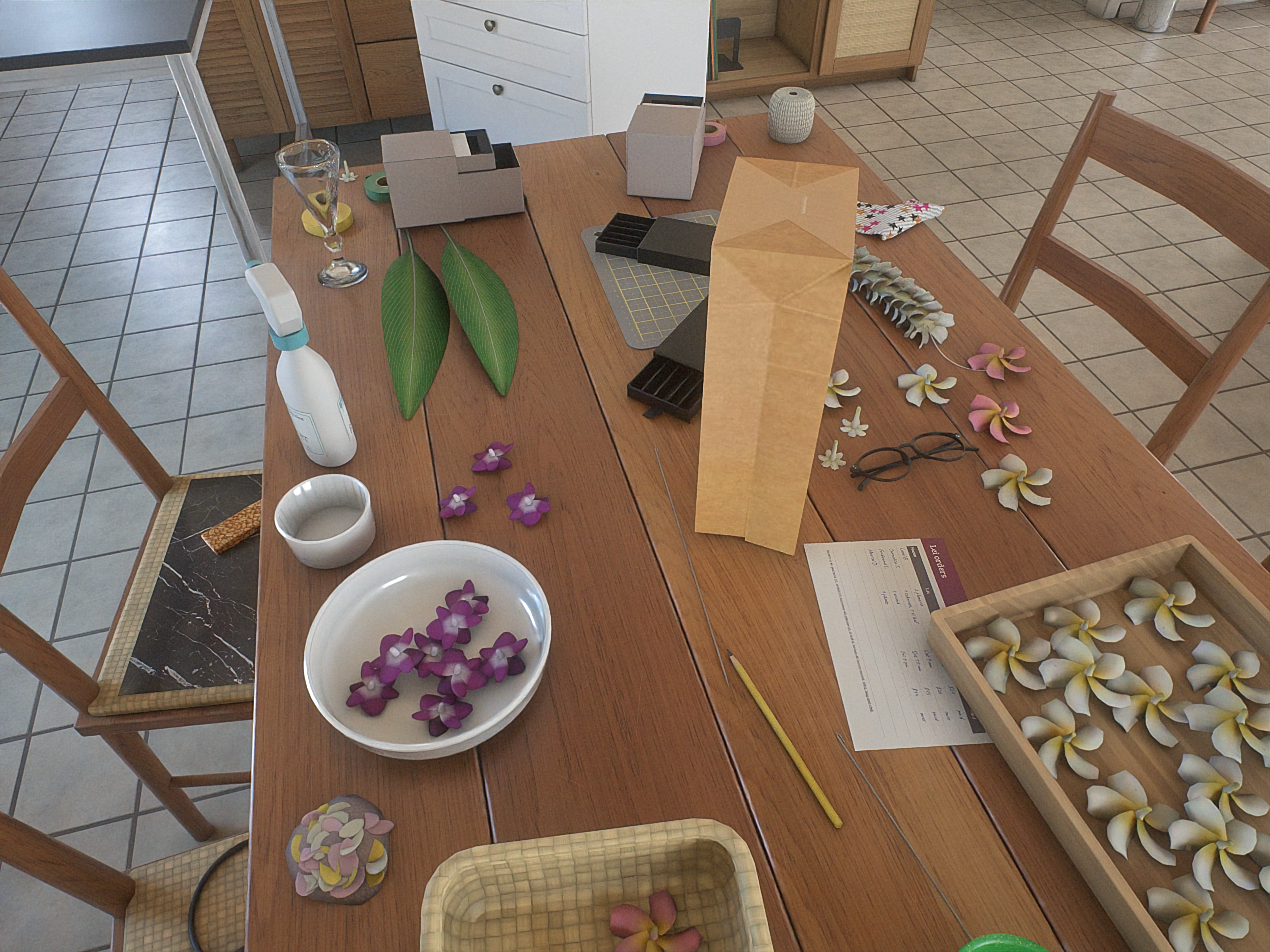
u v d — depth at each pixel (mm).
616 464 922
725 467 778
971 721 710
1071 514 865
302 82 2794
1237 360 1102
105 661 1105
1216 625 763
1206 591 780
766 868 632
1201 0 3945
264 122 2846
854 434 949
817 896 618
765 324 667
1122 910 583
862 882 624
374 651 754
